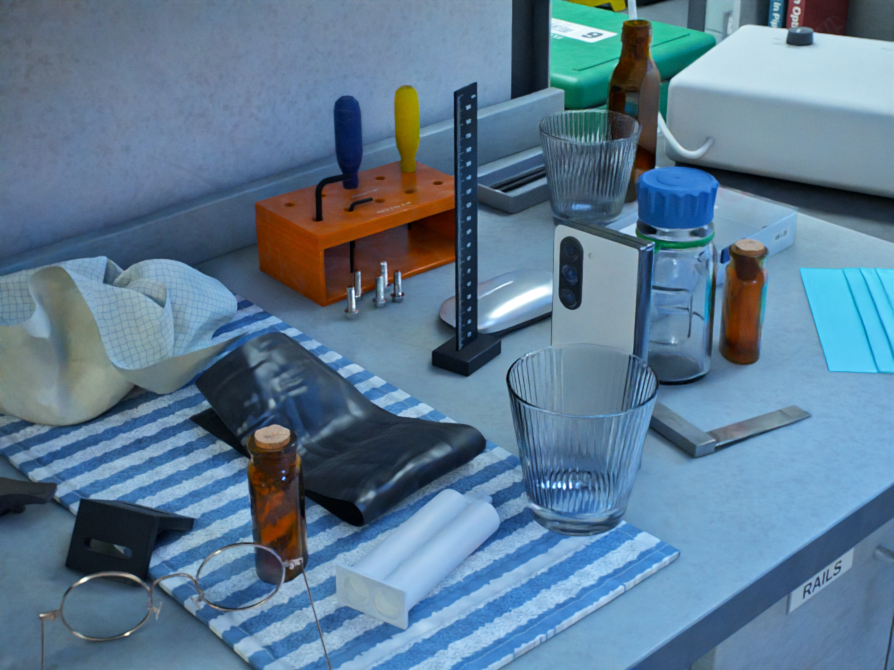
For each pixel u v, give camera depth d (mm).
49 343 911
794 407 967
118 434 940
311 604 736
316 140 1265
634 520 855
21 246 1098
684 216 943
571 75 1618
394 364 1032
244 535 838
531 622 764
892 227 1292
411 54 1308
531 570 805
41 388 922
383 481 844
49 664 745
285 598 785
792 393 988
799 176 1360
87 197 1124
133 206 1156
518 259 1192
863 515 873
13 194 1078
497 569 806
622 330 859
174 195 1180
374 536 835
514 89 1448
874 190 1330
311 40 1224
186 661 746
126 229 1131
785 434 940
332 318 1098
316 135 1263
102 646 758
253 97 1202
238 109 1195
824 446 926
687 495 878
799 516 857
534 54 1450
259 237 1161
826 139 1331
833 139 1328
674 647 763
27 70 1052
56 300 936
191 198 1193
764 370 1017
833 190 1373
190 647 756
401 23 1287
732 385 999
